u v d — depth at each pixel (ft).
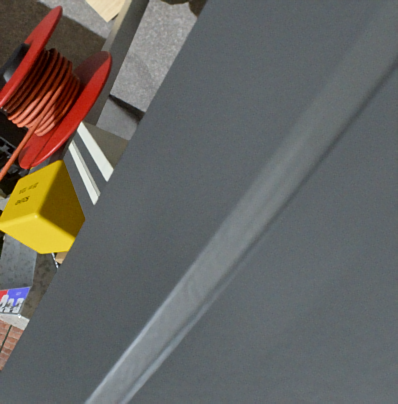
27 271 4.247
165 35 3.300
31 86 1.851
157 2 3.052
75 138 0.361
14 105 1.930
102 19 3.402
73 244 0.187
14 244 5.018
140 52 3.570
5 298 4.061
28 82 1.839
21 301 3.486
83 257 0.175
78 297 0.170
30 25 3.783
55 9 1.874
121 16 2.477
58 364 0.171
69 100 1.934
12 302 3.739
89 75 2.007
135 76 3.864
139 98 4.124
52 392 0.169
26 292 3.486
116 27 2.434
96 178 0.276
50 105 1.874
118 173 0.165
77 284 0.174
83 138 0.337
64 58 1.952
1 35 4.058
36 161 1.964
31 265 4.280
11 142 5.437
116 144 0.338
